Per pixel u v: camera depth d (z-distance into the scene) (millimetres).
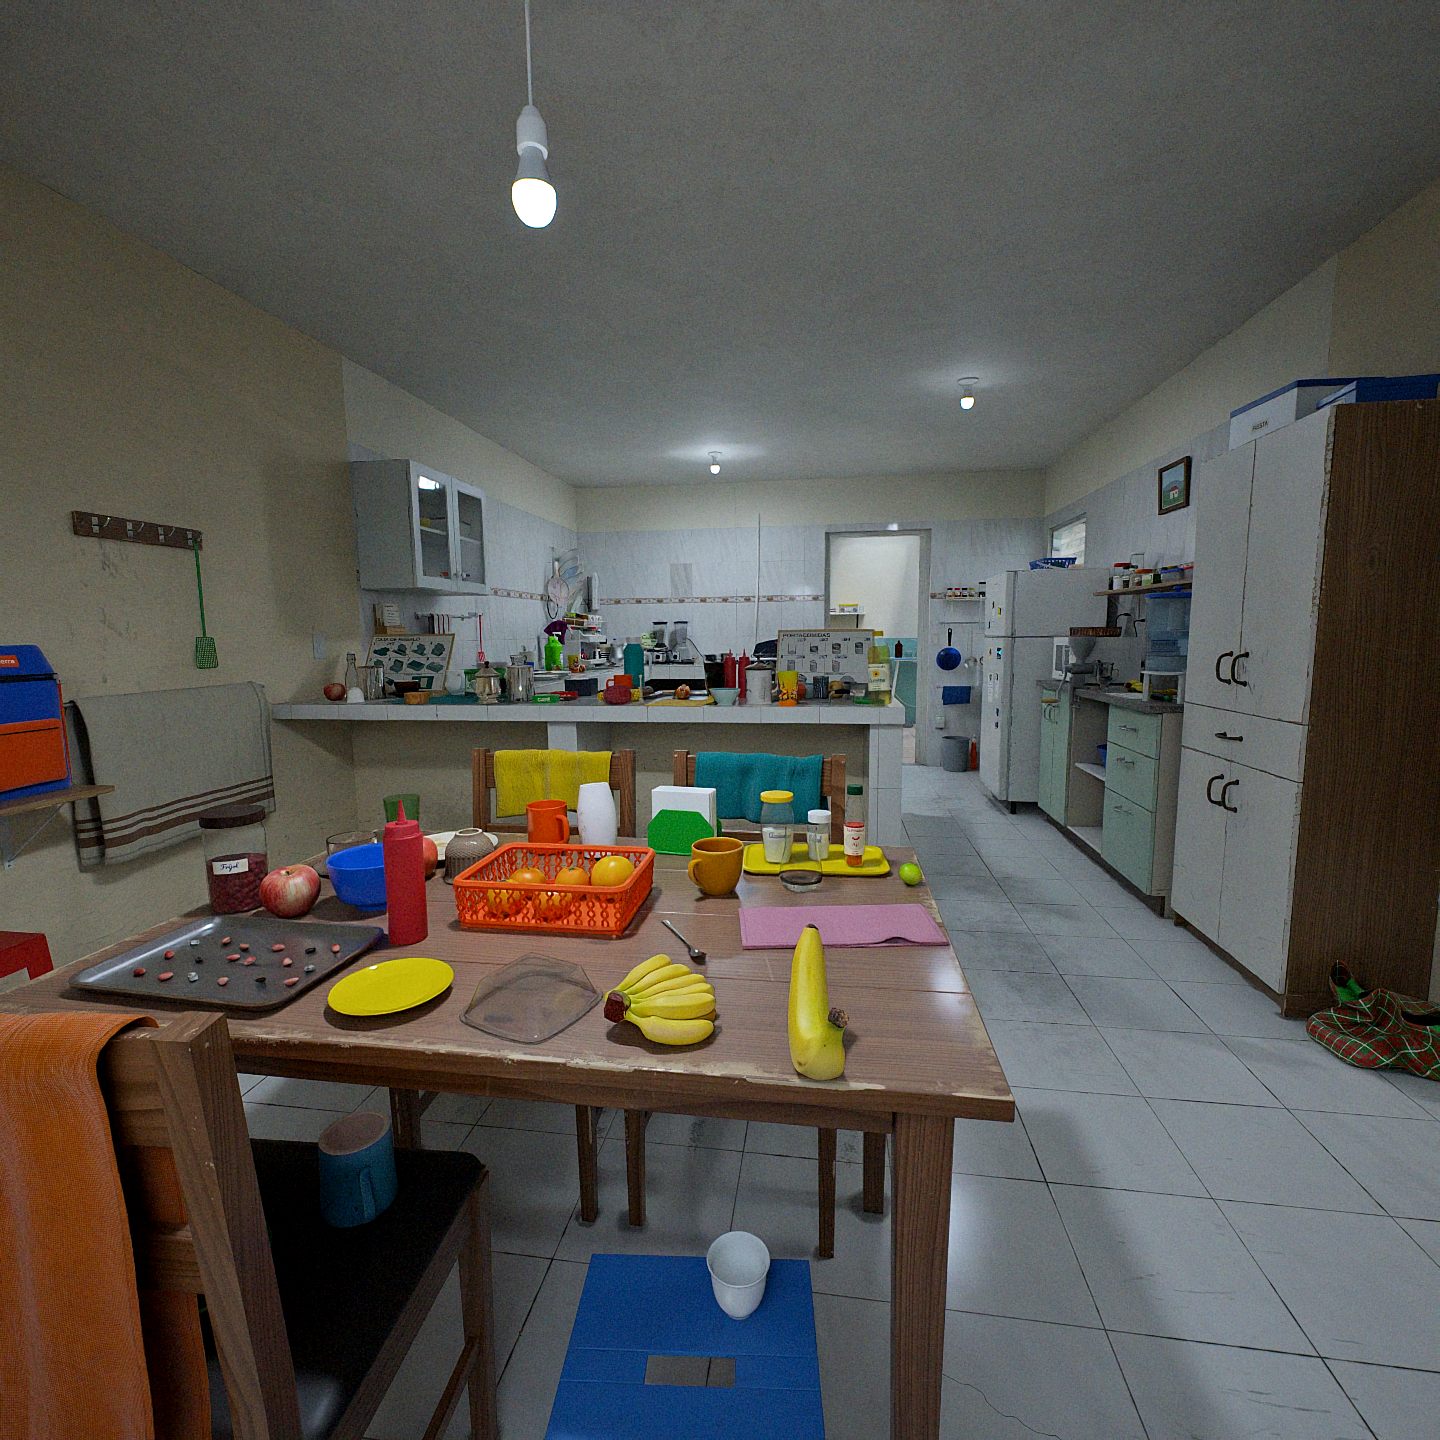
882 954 966
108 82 1677
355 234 2322
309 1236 862
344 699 3084
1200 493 2642
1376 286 2325
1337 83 1721
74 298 2134
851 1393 1111
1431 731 2018
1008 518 5909
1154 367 3584
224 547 2672
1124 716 3156
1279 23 1548
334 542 3268
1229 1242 1376
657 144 1910
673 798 1409
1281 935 2155
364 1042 770
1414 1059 1891
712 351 3320
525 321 2981
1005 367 3562
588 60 1628
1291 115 1828
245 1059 868
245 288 2673
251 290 2689
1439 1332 1197
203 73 1654
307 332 3065
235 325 2714
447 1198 924
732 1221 1438
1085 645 3605
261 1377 581
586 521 6418
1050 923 2878
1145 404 4011
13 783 1796
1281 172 2056
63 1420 548
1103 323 3061
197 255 2439
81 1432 553
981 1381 1127
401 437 3776
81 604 2161
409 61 1626
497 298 2774
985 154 1965
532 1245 1387
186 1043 510
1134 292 2782
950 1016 809
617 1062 729
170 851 2460
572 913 1110
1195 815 2661
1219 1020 2154
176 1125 528
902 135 1886
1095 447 4756
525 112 990
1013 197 2162
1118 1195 1493
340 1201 870
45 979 921
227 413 2681
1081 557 8552
